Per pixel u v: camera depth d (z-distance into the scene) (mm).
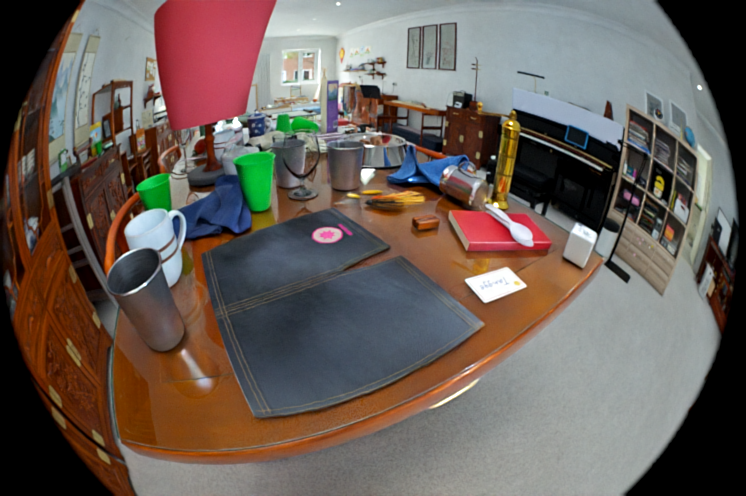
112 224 492
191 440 154
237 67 535
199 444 154
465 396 983
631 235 1675
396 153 805
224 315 301
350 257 418
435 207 597
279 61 6993
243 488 527
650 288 1386
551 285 375
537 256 446
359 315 320
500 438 766
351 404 228
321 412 218
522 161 2890
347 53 6937
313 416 213
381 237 487
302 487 600
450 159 697
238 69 542
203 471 531
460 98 3621
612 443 432
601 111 1933
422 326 307
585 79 1956
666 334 857
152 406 169
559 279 387
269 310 317
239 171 487
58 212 709
